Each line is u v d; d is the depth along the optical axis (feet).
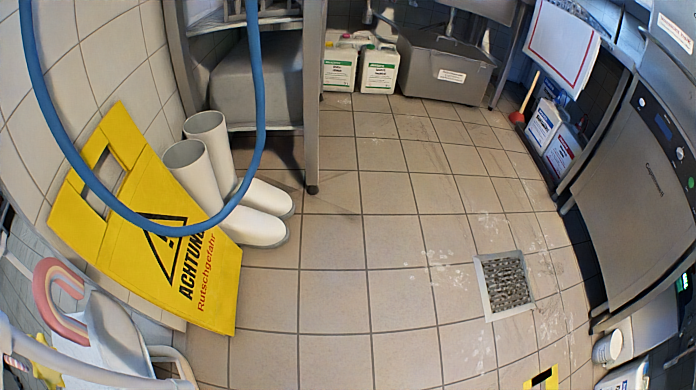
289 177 3.250
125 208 0.858
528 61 5.507
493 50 5.624
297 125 2.542
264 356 1.953
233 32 2.960
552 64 2.626
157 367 1.601
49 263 0.382
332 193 3.147
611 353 1.391
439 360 2.012
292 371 1.896
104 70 0.852
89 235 0.795
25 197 0.332
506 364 1.908
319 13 1.517
